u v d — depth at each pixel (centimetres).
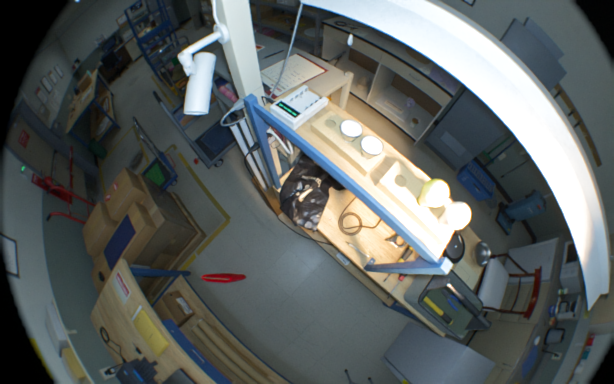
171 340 67.0
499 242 190.1
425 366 94.1
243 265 166.3
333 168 38.4
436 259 34.2
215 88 110.1
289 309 157.7
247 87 46.0
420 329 133.5
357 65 246.3
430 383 77.1
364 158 43.6
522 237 195.1
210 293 154.9
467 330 65.1
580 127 61.4
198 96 35.2
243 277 154.7
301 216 91.5
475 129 152.5
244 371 112.6
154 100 223.0
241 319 150.7
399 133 223.6
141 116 212.3
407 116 218.1
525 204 155.9
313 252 175.0
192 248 164.5
